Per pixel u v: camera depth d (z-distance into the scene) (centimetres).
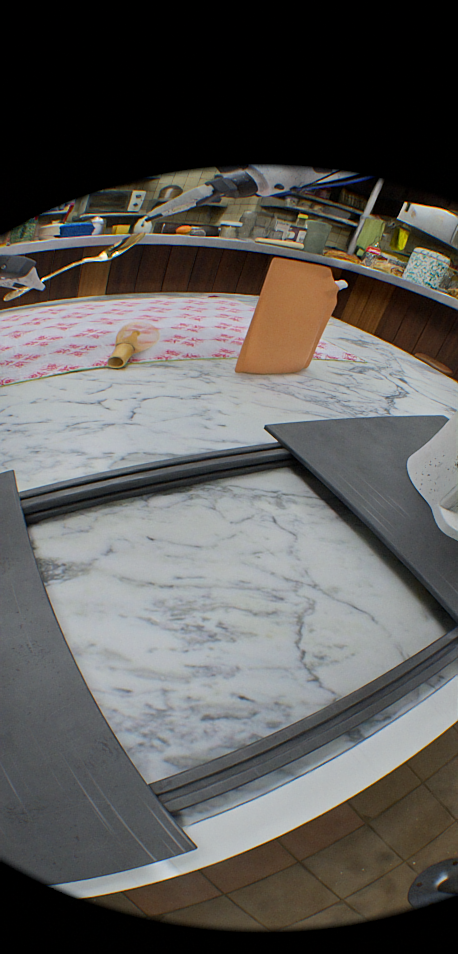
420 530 29.8
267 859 61.4
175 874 12.4
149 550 26.2
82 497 26.2
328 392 50.5
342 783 18.2
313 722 18.5
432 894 52.5
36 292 79.2
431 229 179.4
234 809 16.1
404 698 22.4
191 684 20.6
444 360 112.2
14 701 14.9
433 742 90.5
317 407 46.2
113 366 43.9
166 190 138.2
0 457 29.2
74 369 42.0
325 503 33.4
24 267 25.3
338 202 144.3
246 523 29.8
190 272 100.4
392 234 205.5
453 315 99.6
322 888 55.9
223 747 18.4
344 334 80.8
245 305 84.9
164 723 18.6
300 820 16.2
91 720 15.5
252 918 46.9
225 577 26.1
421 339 115.0
